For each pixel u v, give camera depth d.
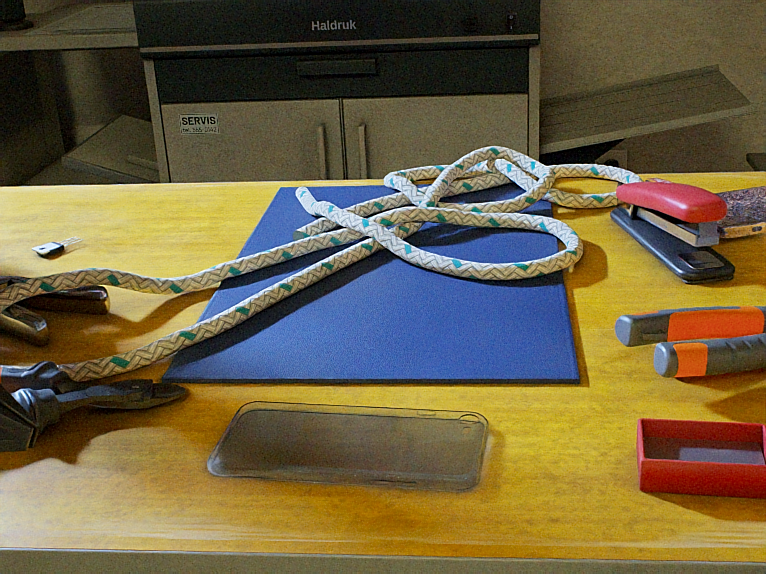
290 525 0.483
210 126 1.936
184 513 0.496
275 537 0.475
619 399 0.576
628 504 0.485
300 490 0.509
